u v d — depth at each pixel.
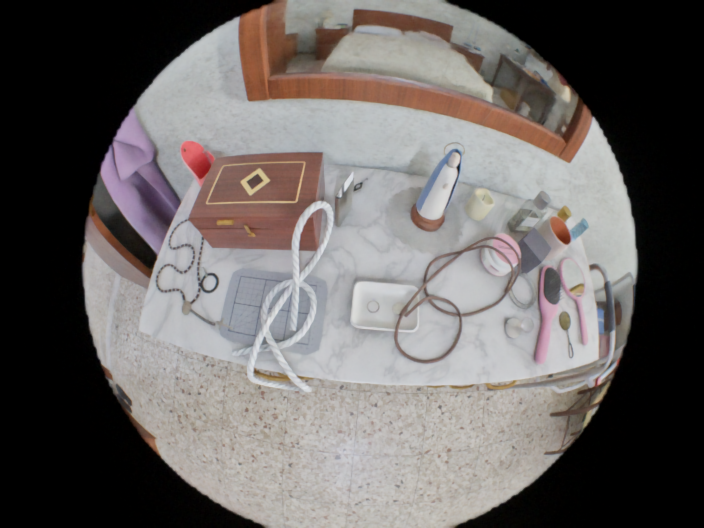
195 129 0.455
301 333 0.380
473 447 0.962
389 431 1.005
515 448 0.935
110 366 0.878
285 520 0.688
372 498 0.830
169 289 0.395
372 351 0.388
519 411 1.042
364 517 0.759
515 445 0.945
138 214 0.516
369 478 0.888
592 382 0.458
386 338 0.399
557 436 0.920
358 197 0.516
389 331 0.404
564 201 0.552
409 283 0.442
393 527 0.709
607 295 0.455
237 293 0.408
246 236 0.407
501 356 0.393
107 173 0.325
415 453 0.956
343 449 0.954
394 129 0.469
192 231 0.457
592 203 0.513
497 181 0.555
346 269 0.445
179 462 0.736
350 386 1.092
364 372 0.373
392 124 0.458
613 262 0.773
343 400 1.061
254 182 0.386
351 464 0.920
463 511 0.734
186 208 0.481
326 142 0.515
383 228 0.487
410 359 0.381
